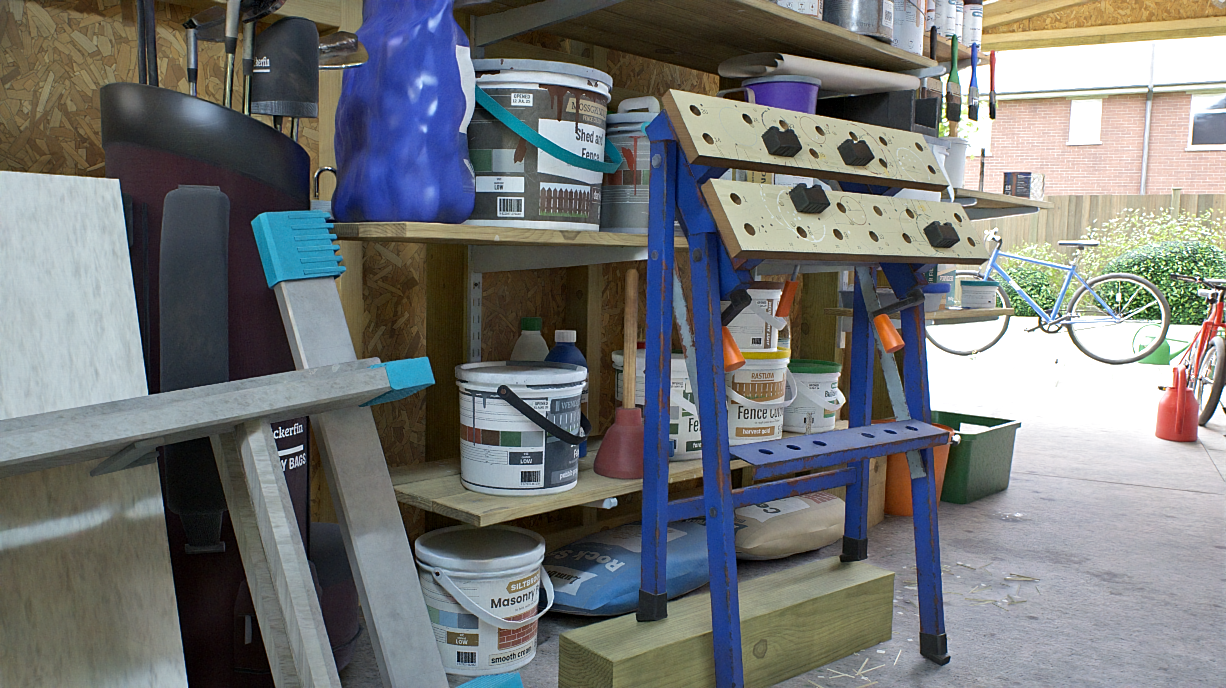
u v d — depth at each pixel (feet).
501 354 7.143
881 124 7.010
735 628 4.419
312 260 3.461
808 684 5.159
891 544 7.799
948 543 7.865
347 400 2.876
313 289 3.452
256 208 3.699
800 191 4.435
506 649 5.186
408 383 2.964
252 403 2.623
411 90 4.105
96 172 5.078
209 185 3.597
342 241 5.861
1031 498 9.483
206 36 4.212
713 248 4.441
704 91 8.572
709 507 4.466
